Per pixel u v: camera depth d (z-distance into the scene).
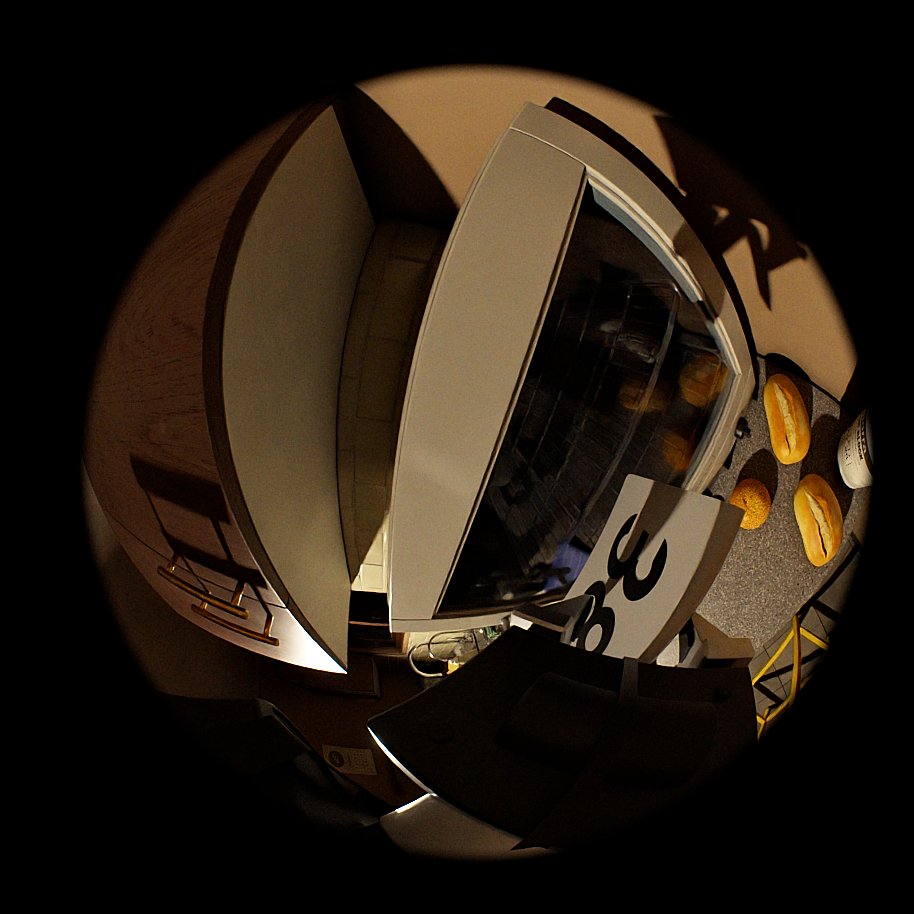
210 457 0.080
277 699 0.737
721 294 0.075
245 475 0.122
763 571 0.117
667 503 0.080
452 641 0.979
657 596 0.060
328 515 0.396
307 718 0.745
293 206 0.053
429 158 0.085
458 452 0.099
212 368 0.065
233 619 0.182
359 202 0.131
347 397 0.372
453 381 0.083
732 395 0.145
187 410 0.060
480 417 0.093
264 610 0.173
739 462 0.195
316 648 0.259
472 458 0.102
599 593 0.106
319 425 0.299
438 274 0.081
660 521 0.081
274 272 0.085
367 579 0.652
